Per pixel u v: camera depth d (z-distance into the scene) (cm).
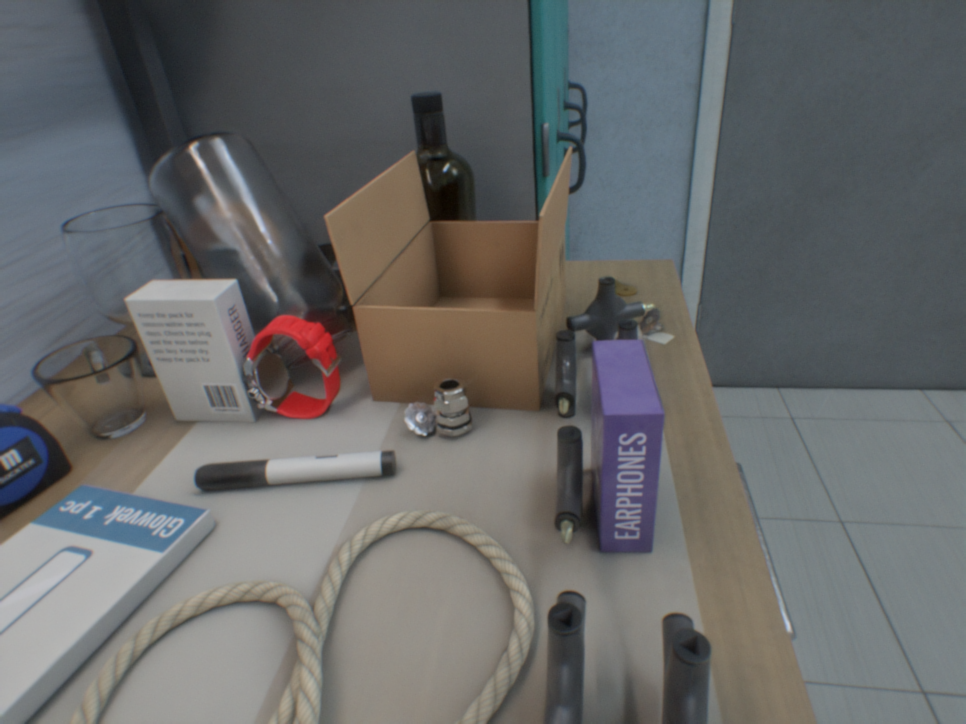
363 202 48.1
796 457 161.7
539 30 66.0
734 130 152.4
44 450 42.9
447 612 32.7
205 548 37.9
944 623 118.9
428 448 44.8
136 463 45.7
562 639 23.6
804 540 138.1
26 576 34.6
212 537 38.6
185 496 42.1
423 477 42.1
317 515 39.7
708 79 145.9
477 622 32.1
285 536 38.3
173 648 32.1
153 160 71.5
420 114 60.3
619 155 158.7
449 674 29.7
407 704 28.6
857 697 108.0
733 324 179.6
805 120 149.3
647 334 57.1
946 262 162.7
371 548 36.9
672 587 33.1
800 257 166.8
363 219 48.1
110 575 34.3
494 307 63.7
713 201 162.0
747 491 50.9
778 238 164.9
